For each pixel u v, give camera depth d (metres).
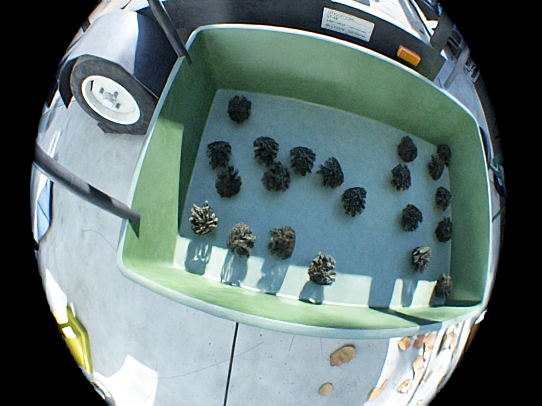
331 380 0.633
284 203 0.513
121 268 0.289
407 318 0.323
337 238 0.492
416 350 0.630
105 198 0.255
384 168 0.530
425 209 0.501
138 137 0.878
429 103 0.424
